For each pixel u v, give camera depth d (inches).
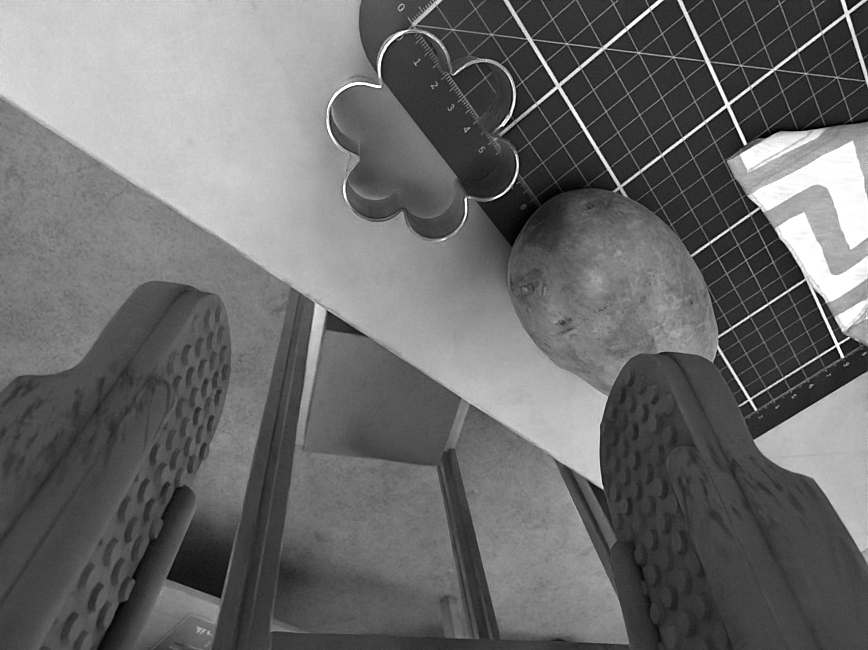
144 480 2.75
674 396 3.09
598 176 8.93
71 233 42.99
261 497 20.27
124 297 46.02
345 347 39.41
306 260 9.15
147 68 7.55
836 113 8.88
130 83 7.61
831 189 9.25
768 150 8.77
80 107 7.68
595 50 8.01
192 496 3.23
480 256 9.48
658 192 9.19
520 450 59.55
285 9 7.40
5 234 42.45
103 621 2.47
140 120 7.85
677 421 3.02
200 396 3.32
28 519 2.02
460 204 8.29
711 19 7.98
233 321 48.23
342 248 9.12
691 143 8.85
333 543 63.20
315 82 7.87
